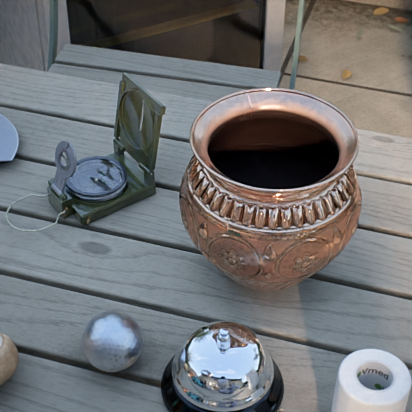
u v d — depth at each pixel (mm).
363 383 605
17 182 831
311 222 647
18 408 655
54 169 844
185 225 687
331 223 656
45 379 674
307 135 732
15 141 854
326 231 656
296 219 644
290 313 720
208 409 632
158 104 767
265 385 640
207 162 651
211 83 1399
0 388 668
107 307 724
